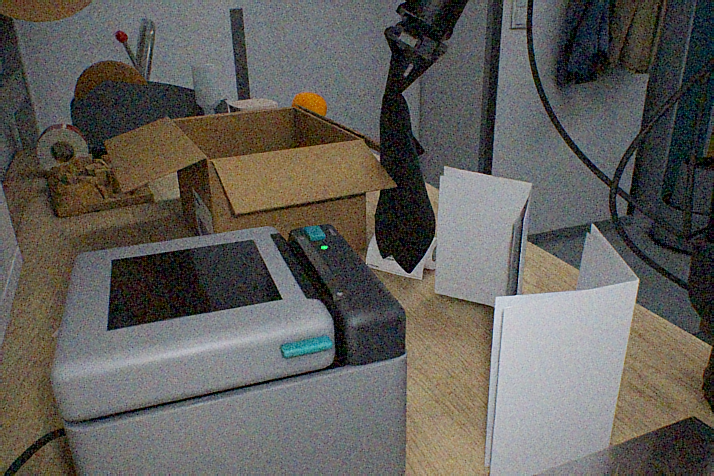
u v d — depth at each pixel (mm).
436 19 605
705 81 436
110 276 416
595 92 2848
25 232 906
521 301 393
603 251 456
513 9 2521
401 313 378
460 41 2767
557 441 430
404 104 683
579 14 2500
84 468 342
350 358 378
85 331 349
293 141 994
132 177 688
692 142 448
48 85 1994
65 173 1050
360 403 388
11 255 552
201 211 788
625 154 472
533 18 2582
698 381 535
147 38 1690
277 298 380
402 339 385
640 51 2664
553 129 2834
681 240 469
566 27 2564
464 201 632
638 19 2624
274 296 382
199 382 344
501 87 2646
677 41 3072
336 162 712
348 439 396
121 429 339
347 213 788
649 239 3071
